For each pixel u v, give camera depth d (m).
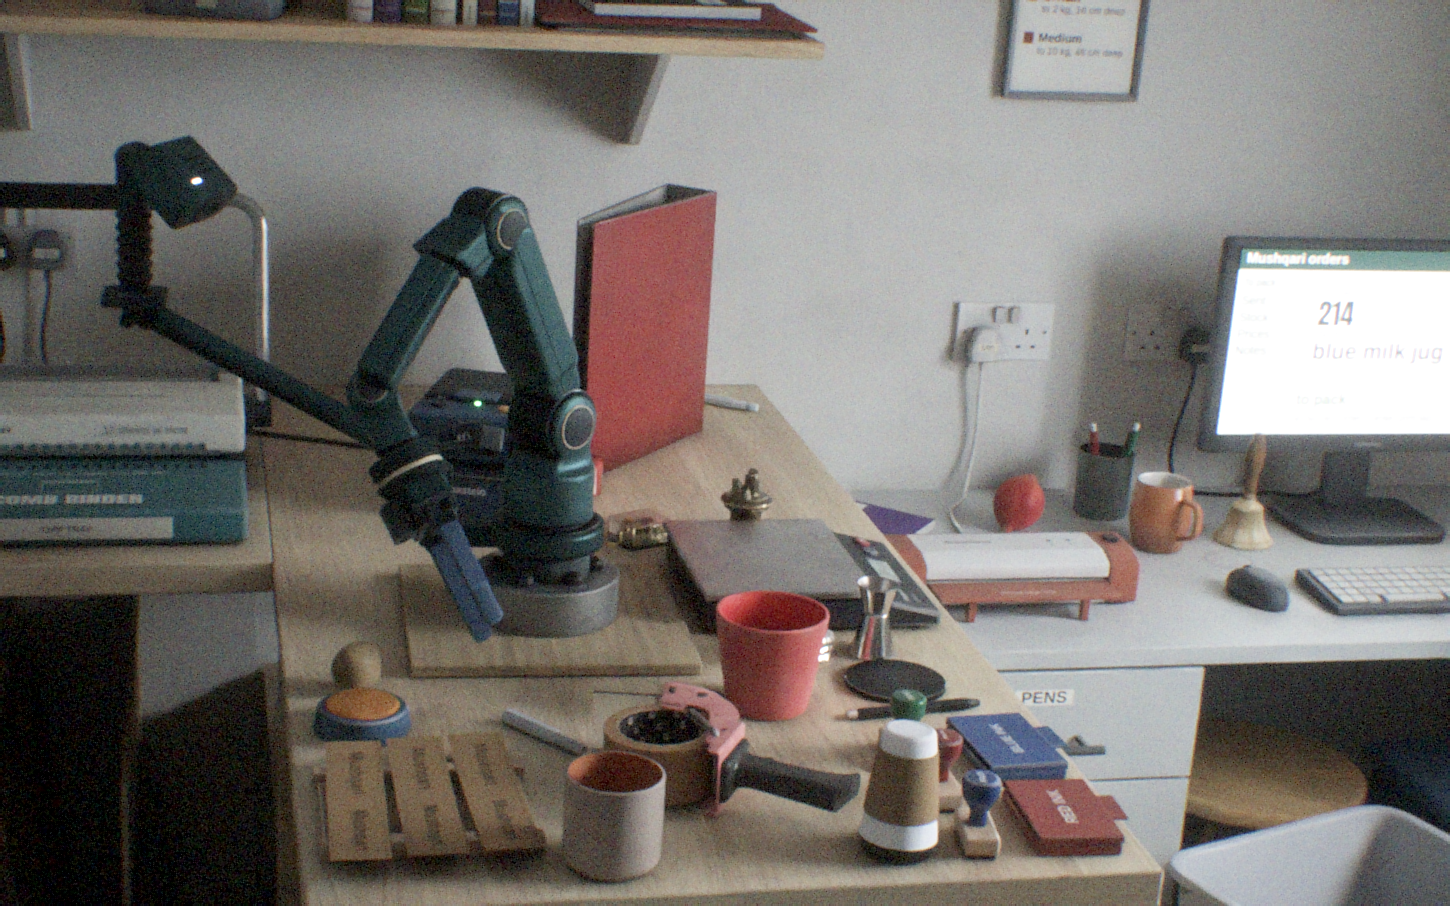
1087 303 3.325
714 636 2.327
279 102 2.998
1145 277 3.331
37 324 3.023
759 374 3.254
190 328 2.177
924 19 3.143
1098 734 2.831
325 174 3.040
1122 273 3.322
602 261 2.710
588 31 2.787
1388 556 3.194
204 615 3.153
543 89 3.065
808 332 3.250
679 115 3.114
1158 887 1.897
